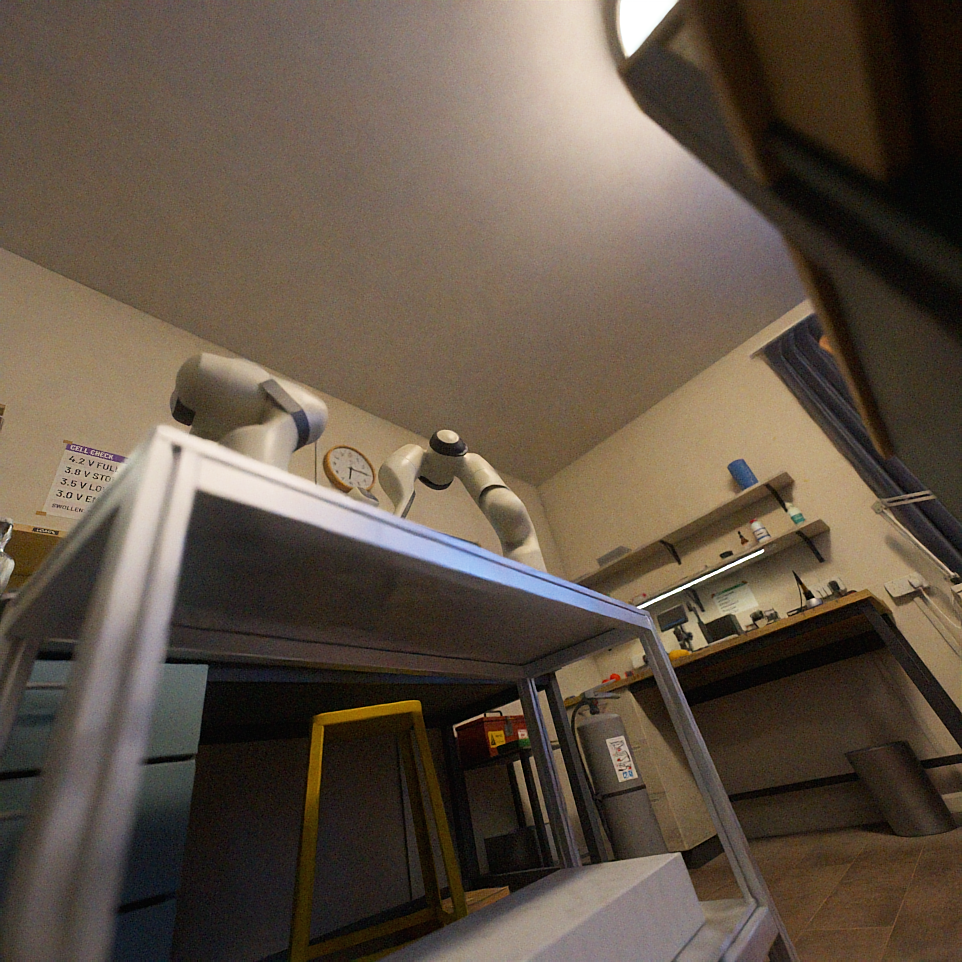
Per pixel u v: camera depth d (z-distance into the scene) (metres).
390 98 1.688
